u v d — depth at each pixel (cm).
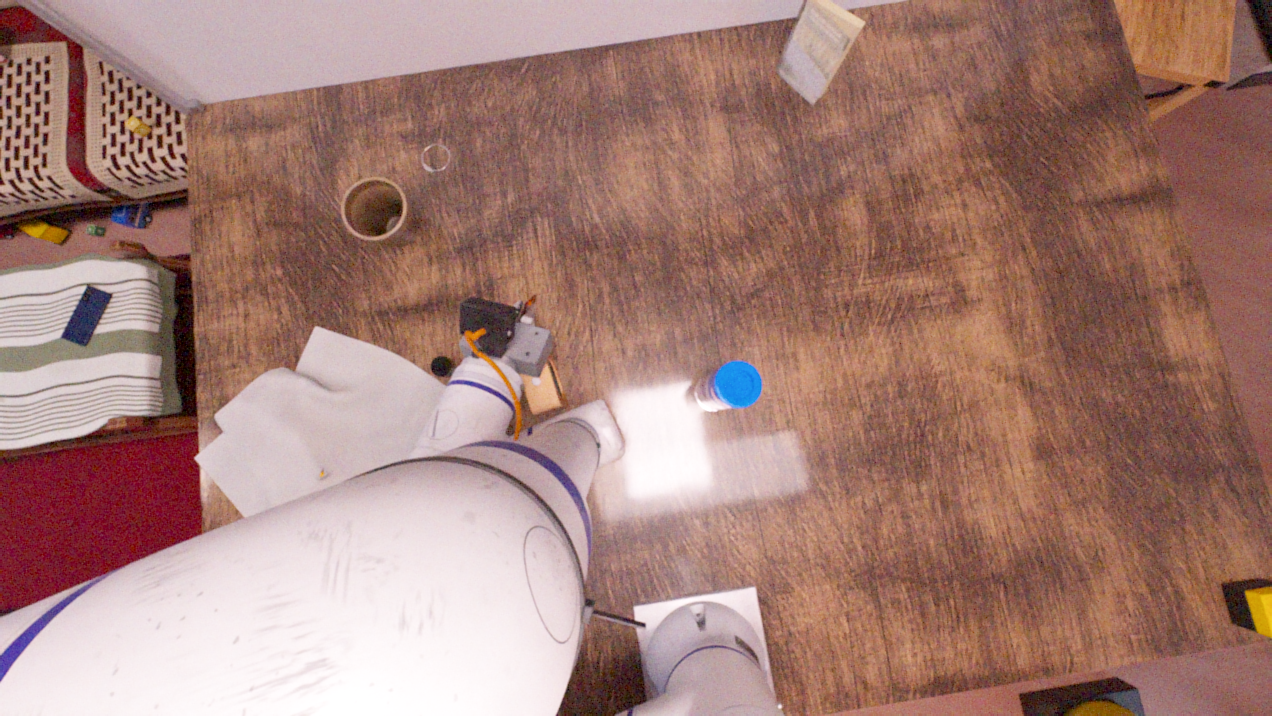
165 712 9.8
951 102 91.4
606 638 79.8
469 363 64.0
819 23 77.6
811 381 84.9
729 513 82.2
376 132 91.4
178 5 72.8
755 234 88.4
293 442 78.9
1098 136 90.3
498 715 11.7
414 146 91.0
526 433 69.8
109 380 122.4
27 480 168.3
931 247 87.8
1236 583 79.4
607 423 67.7
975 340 85.6
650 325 86.4
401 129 91.4
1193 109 183.4
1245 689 157.7
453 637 11.5
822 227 88.5
